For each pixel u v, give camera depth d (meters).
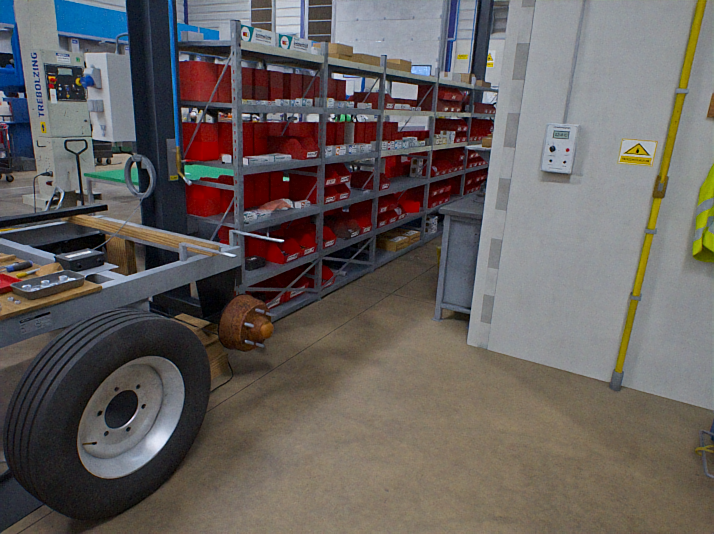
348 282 4.747
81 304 2.112
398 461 2.428
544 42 2.974
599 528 2.093
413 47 14.598
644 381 3.149
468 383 3.155
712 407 2.997
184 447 2.239
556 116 3.037
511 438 2.644
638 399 3.076
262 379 3.076
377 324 3.935
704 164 2.736
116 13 6.859
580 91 2.943
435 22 14.129
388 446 2.531
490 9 8.021
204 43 3.093
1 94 13.685
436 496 2.221
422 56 14.534
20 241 3.055
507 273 3.412
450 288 3.999
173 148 3.192
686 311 2.945
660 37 2.697
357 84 15.727
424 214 6.094
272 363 3.269
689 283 2.904
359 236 4.777
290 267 3.885
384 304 4.338
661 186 2.755
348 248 5.133
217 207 3.603
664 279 2.961
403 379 3.162
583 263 3.160
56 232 3.236
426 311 4.237
